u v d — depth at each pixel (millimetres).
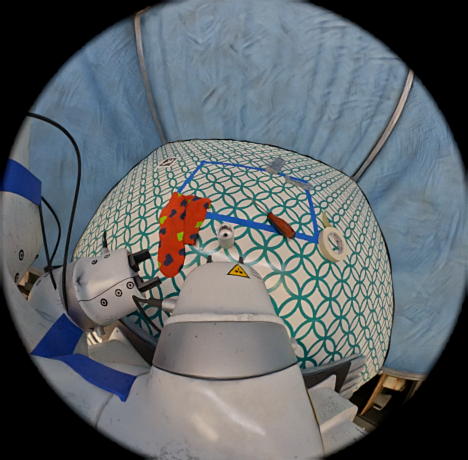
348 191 335
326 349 106
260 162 366
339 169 419
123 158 319
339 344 104
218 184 295
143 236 215
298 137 389
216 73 184
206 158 377
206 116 380
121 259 73
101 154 201
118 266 67
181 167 349
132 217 242
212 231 225
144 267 182
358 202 308
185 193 279
